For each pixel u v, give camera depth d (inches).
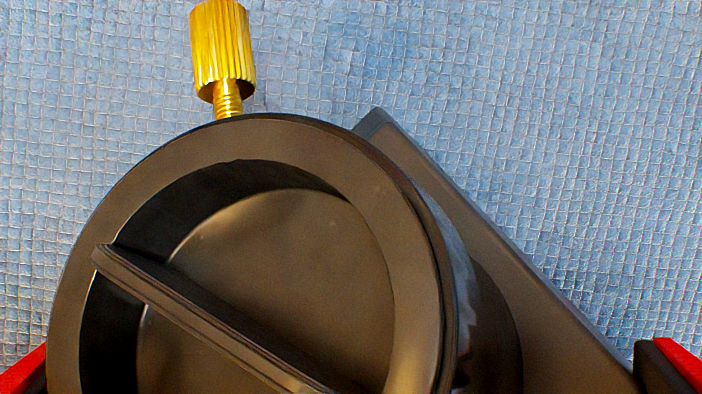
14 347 5.22
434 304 3.04
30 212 5.01
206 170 3.54
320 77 4.95
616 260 5.42
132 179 3.63
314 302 3.60
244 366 3.03
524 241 5.33
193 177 3.57
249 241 3.78
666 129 5.21
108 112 4.90
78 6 4.73
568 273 5.41
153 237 3.76
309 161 3.34
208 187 3.68
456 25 4.94
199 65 3.77
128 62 4.83
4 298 5.14
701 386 3.54
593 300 5.48
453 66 5.00
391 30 4.91
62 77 4.82
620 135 5.20
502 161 5.18
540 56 5.03
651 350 3.99
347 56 4.93
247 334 3.15
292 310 3.63
